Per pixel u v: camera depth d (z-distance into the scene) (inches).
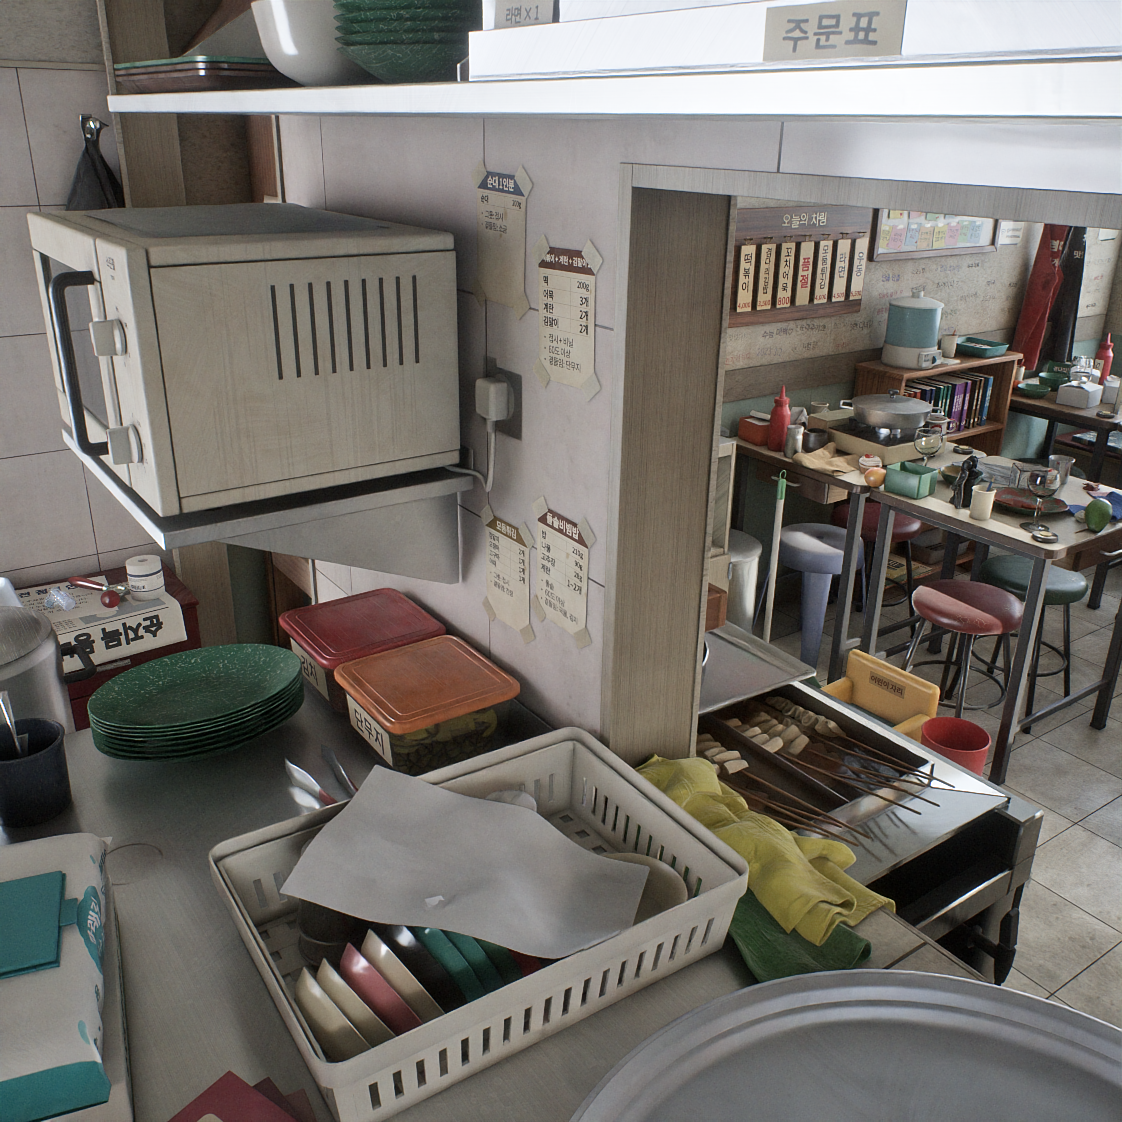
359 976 30.74
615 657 40.90
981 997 33.00
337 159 51.58
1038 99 13.36
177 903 37.94
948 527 112.57
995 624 111.83
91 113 82.12
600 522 39.72
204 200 90.73
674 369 37.79
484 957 32.16
